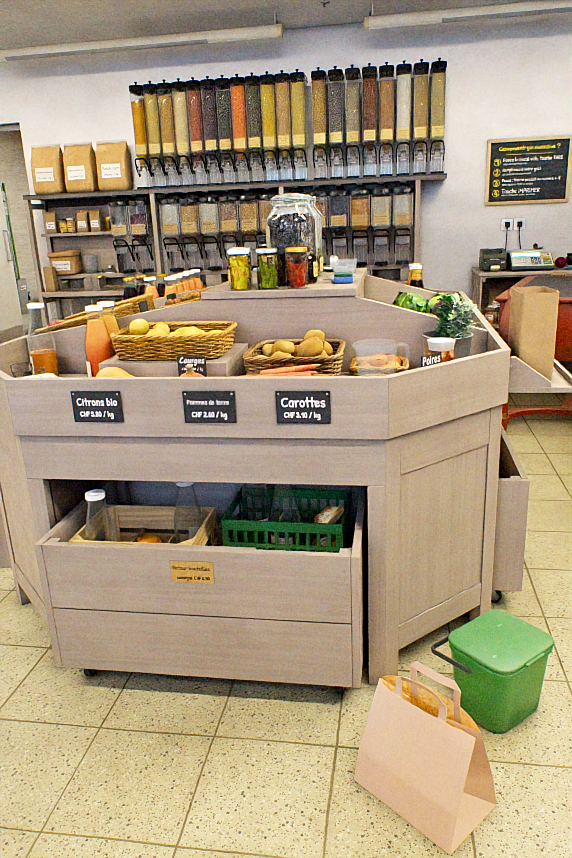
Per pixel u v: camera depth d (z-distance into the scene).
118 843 1.374
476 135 4.967
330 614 1.626
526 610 2.104
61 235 5.482
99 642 1.762
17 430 1.716
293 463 1.638
